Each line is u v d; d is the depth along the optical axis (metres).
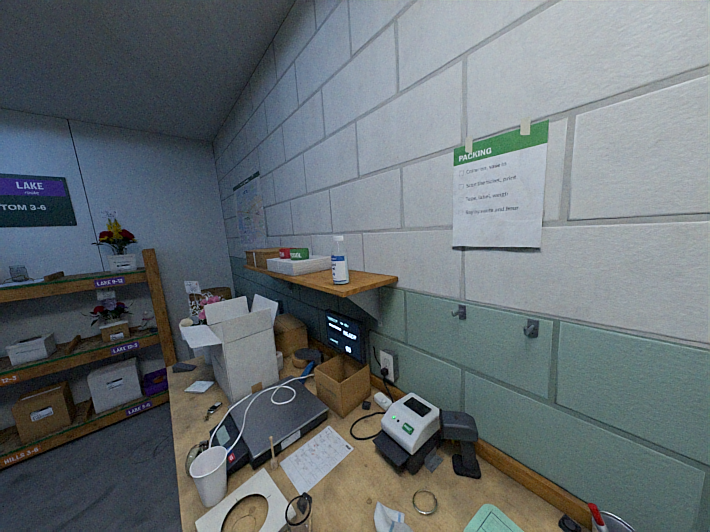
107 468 1.722
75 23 1.209
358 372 0.976
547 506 0.611
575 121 0.491
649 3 0.405
